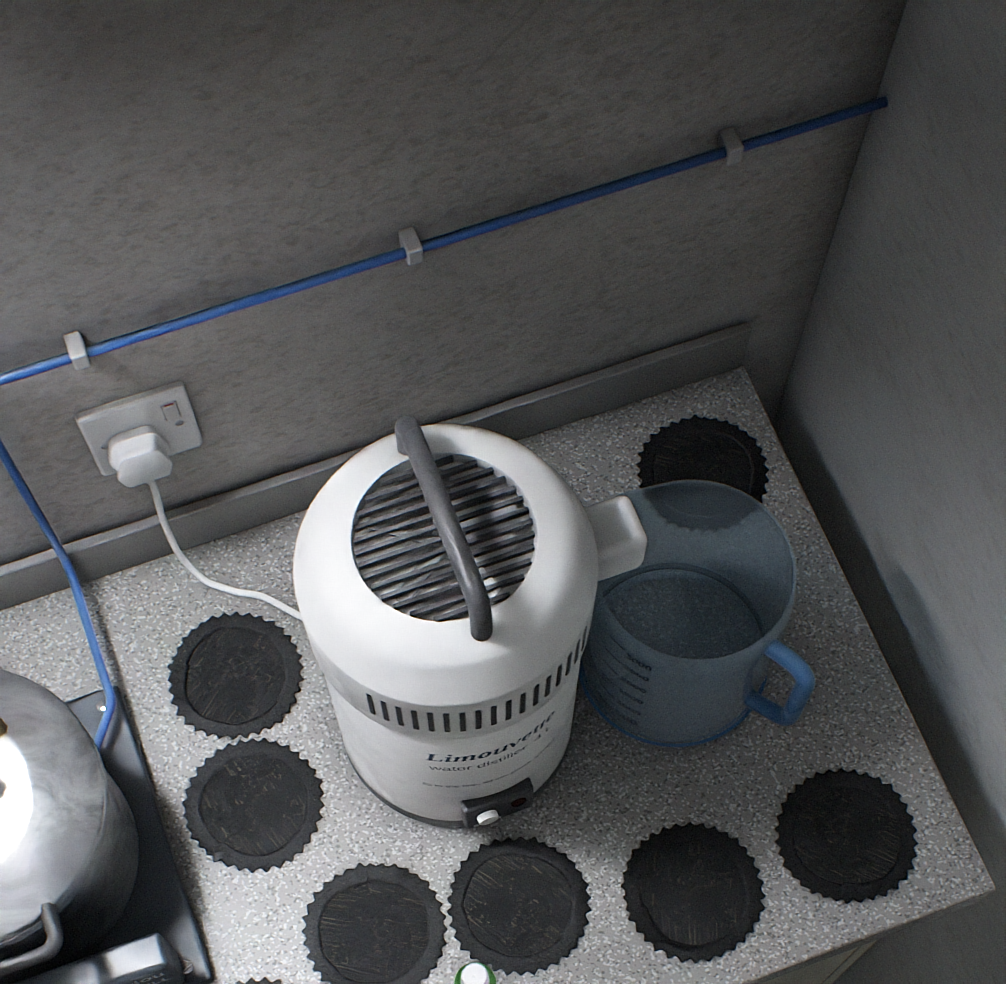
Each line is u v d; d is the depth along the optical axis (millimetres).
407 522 1055
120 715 1359
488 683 1049
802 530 1433
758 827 1348
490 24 992
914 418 1321
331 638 1057
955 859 1339
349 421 1354
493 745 1165
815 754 1368
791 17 1085
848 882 1329
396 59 991
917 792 1357
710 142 1179
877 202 1253
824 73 1152
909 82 1142
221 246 1092
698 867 1336
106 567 1407
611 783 1360
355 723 1190
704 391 1477
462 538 1004
